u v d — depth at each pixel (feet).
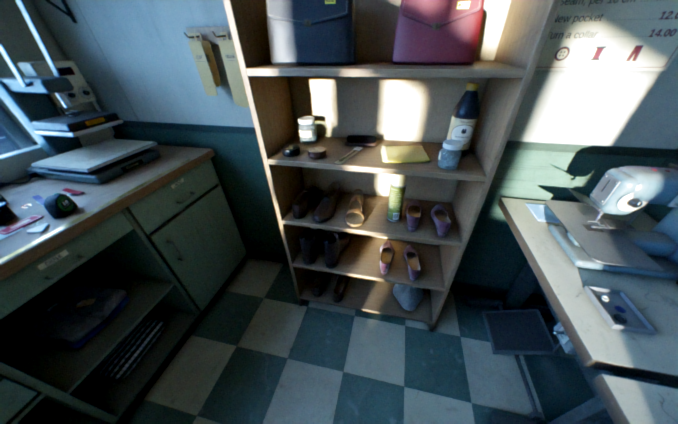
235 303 4.939
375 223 3.417
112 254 3.689
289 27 2.304
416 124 3.240
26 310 3.451
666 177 1.985
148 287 3.744
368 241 4.523
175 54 3.422
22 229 2.398
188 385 3.764
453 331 4.392
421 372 3.859
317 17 2.227
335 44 2.338
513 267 4.383
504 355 4.046
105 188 3.063
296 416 3.430
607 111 2.749
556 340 4.232
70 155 3.354
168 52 3.426
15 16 3.278
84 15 3.374
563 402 3.512
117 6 3.211
